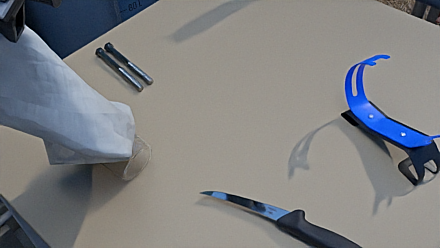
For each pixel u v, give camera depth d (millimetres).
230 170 690
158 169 697
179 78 827
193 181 680
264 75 823
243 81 815
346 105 768
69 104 509
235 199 643
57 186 684
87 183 685
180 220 638
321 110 763
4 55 470
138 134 744
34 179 694
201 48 880
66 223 642
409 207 637
